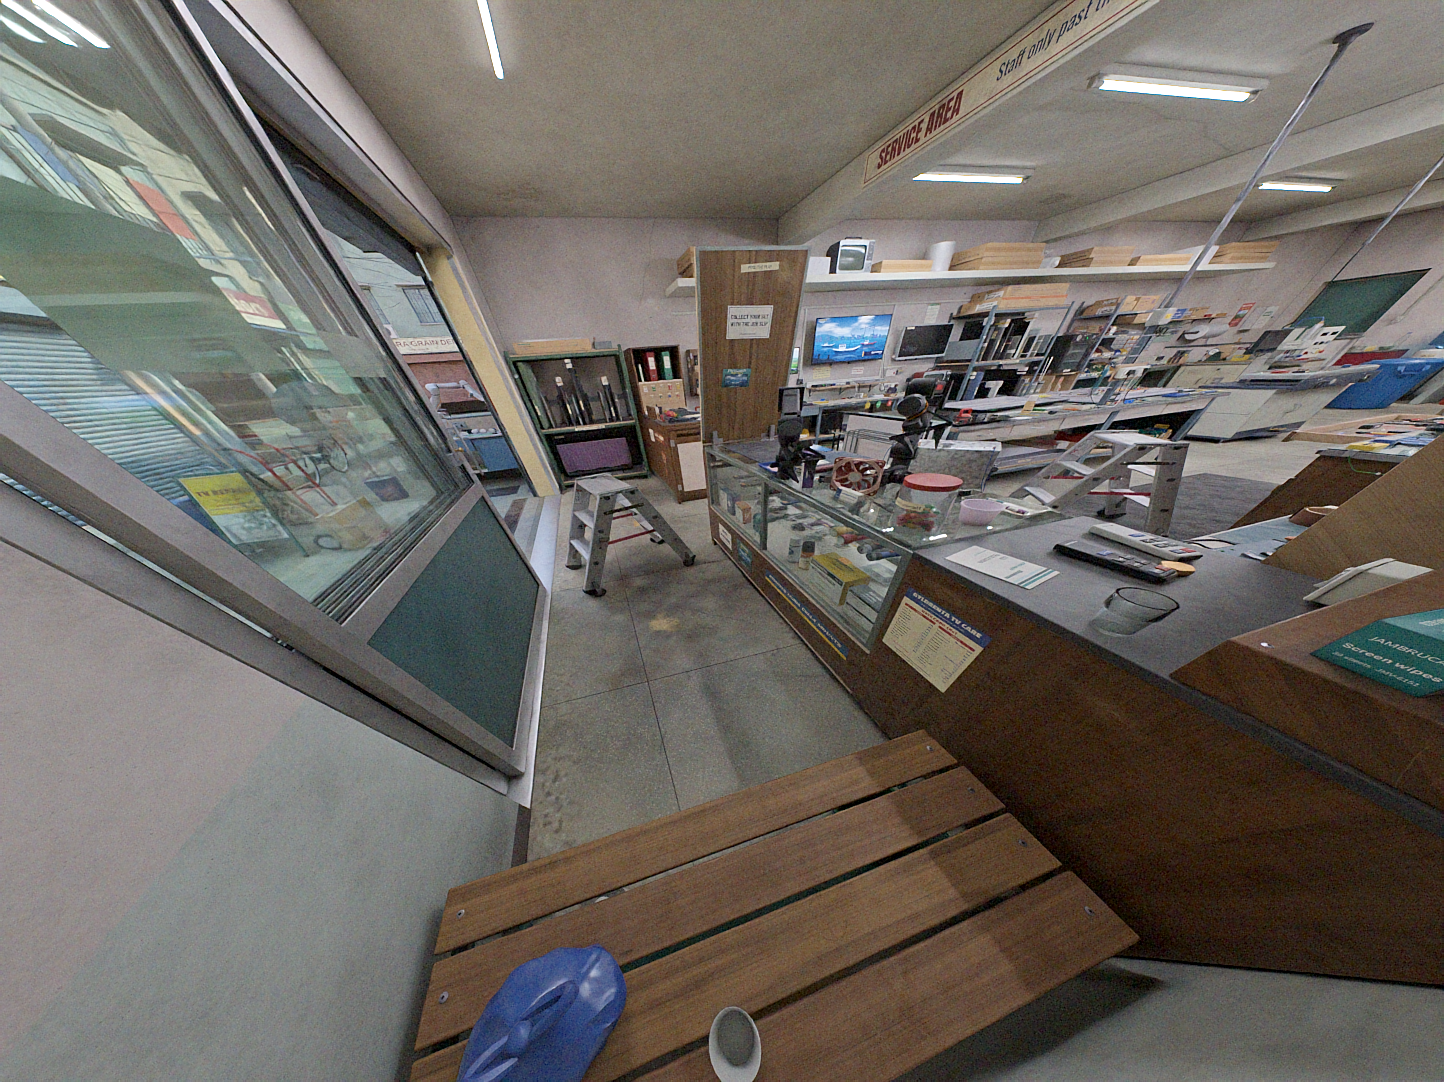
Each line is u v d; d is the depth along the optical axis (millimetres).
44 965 262
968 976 481
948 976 482
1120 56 1417
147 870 322
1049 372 4850
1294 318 5729
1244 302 5411
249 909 379
